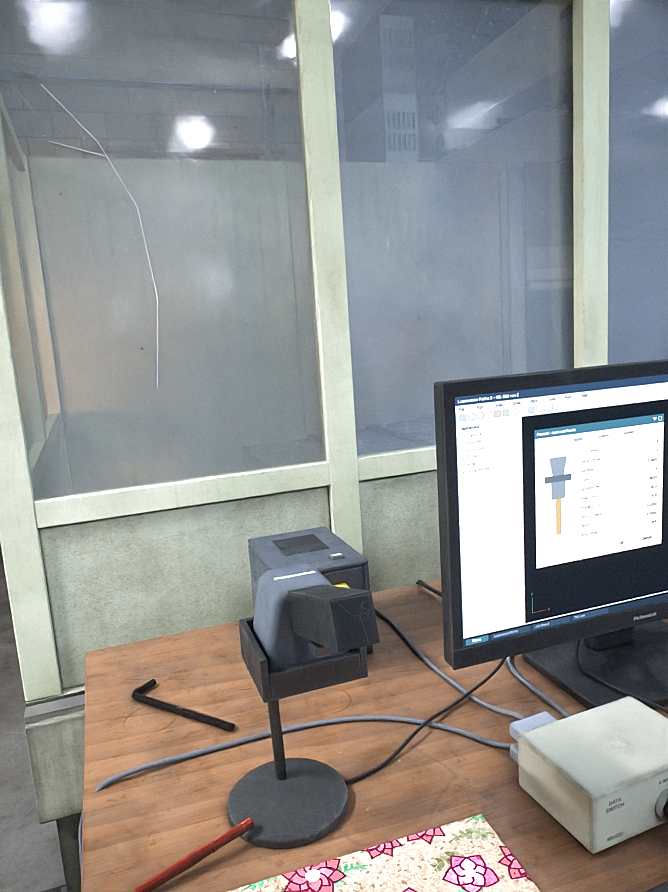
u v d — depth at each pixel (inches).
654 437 32.86
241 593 60.06
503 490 30.56
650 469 33.07
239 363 130.72
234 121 229.50
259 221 128.14
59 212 116.60
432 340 143.76
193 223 124.21
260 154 230.27
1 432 51.15
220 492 57.51
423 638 40.23
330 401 59.59
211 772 29.29
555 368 150.88
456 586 30.40
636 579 33.80
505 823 25.22
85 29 210.89
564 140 127.92
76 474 123.64
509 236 142.85
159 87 220.25
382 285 138.23
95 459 124.38
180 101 222.98
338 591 17.85
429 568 66.18
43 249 116.59
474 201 142.41
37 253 115.10
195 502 56.92
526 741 26.12
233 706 34.32
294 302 132.62
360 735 31.19
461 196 141.26
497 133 119.19
